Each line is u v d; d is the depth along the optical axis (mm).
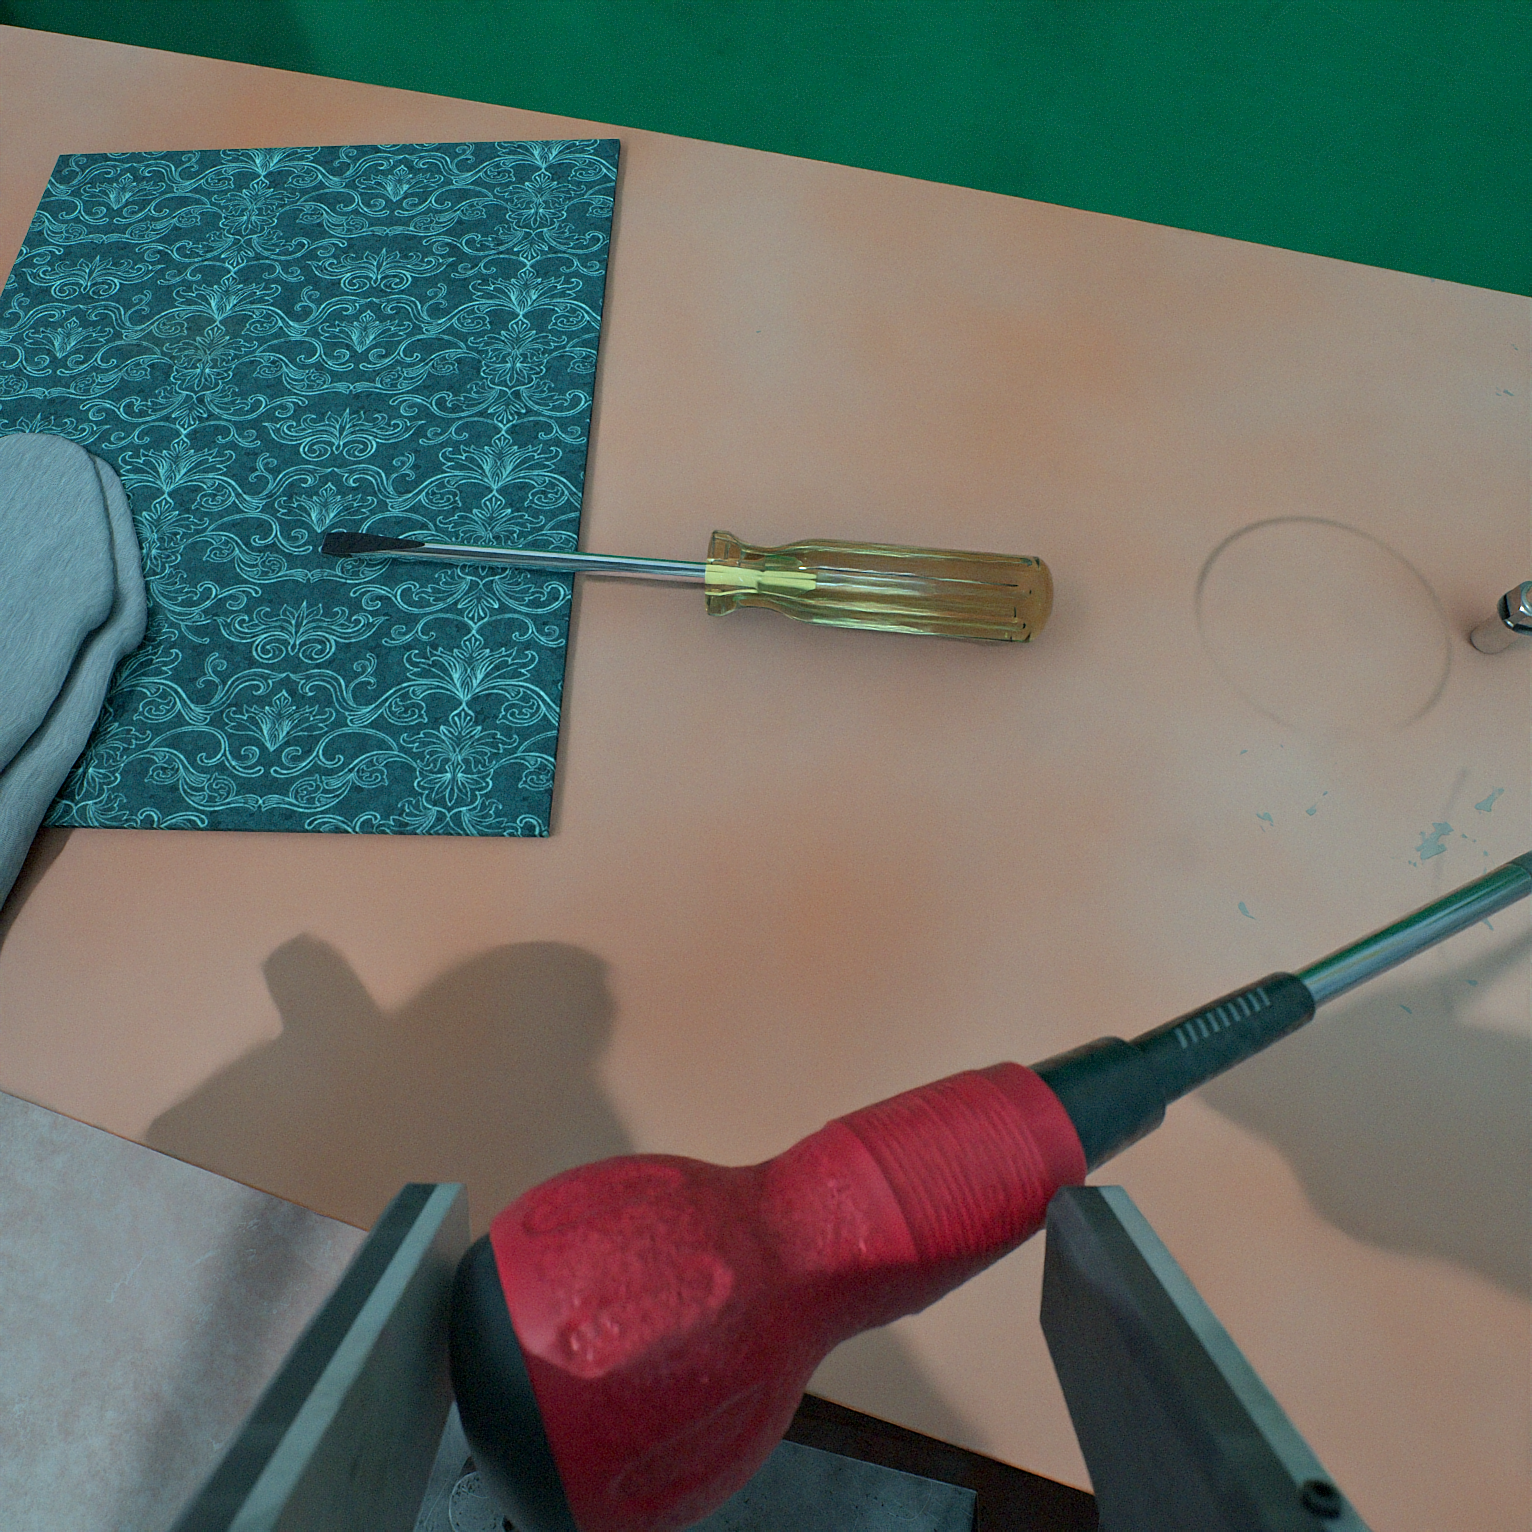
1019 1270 294
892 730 360
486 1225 304
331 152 481
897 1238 111
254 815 352
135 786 358
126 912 345
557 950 335
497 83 643
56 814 355
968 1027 320
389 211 464
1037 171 589
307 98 503
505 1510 97
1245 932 328
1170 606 375
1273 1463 75
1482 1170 299
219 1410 807
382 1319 94
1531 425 400
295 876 348
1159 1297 96
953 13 523
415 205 465
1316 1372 281
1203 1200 299
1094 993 323
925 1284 112
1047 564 383
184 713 369
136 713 369
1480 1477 270
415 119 494
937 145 593
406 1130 315
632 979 330
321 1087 321
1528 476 391
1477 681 359
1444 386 409
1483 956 322
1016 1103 122
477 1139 313
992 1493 610
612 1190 109
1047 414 410
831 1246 110
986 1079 125
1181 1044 134
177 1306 837
